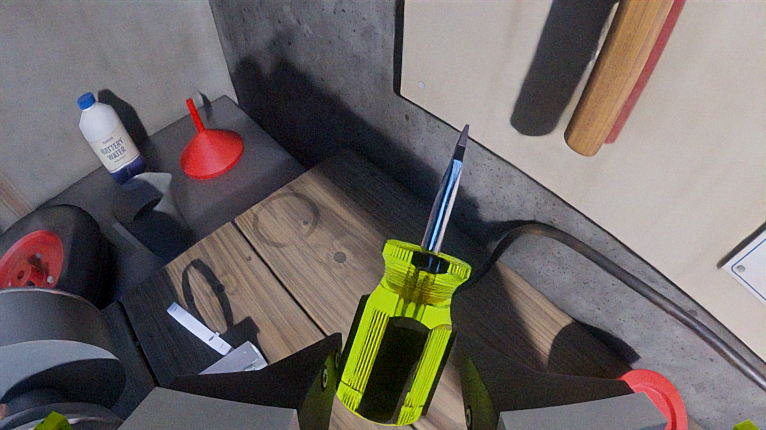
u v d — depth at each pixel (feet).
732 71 0.467
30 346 0.553
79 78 2.038
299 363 0.319
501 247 1.335
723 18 0.432
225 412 0.217
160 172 2.480
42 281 1.675
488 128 1.085
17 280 1.549
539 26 0.759
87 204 2.281
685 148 0.629
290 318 1.345
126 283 1.888
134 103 2.502
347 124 1.893
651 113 0.658
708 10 0.447
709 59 0.495
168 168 2.506
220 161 2.431
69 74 1.962
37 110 1.899
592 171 0.870
